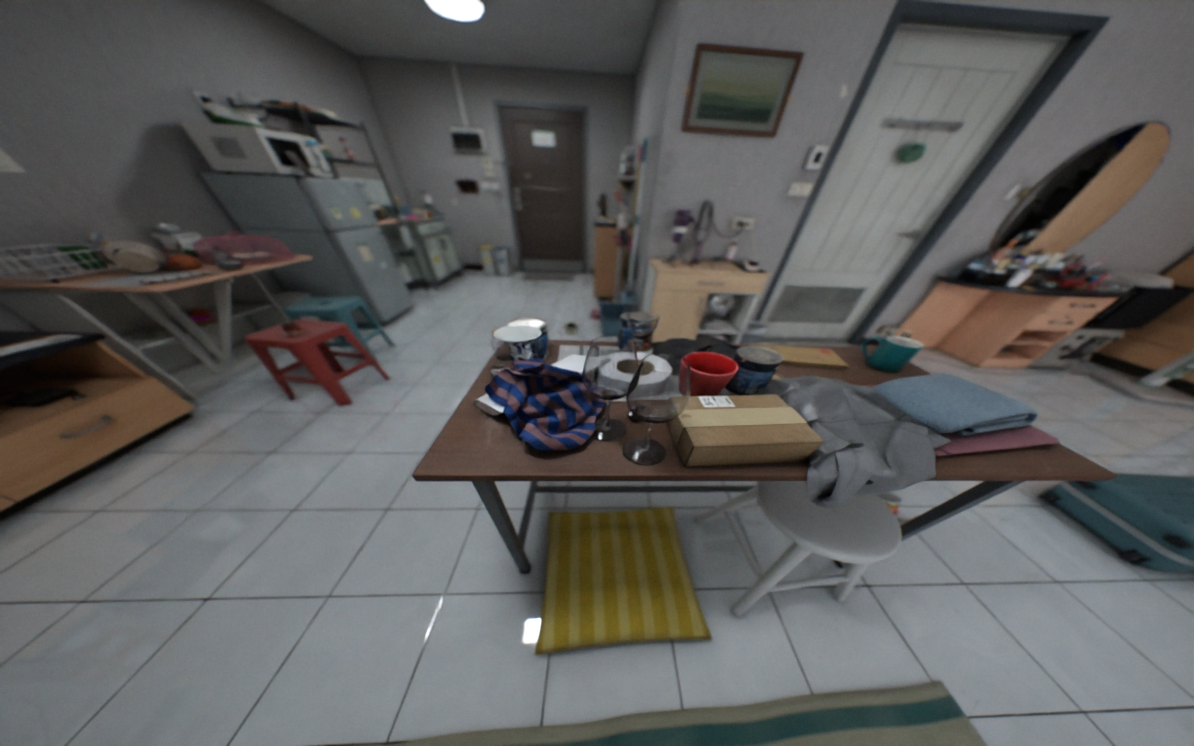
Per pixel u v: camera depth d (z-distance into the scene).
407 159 3.440
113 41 1.454
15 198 1.222
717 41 1.351
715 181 1.723
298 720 0.660
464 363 2.026
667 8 1.550
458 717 0.673
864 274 2.225
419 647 0.773
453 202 3.750
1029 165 1.709
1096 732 0.694
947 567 1.001
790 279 2.237
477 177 3.577
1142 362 2.236
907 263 2.128
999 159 1.681
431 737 0.643
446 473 0.462
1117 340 2.346
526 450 0.510
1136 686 0.766
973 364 2.310
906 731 0.679
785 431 0.487
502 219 3.898
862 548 0.644
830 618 0.864
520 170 3.543
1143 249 2.065
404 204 3.649
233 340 1.945
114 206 1.471
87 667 0.717
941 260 2.082
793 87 1.461
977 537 1.098
